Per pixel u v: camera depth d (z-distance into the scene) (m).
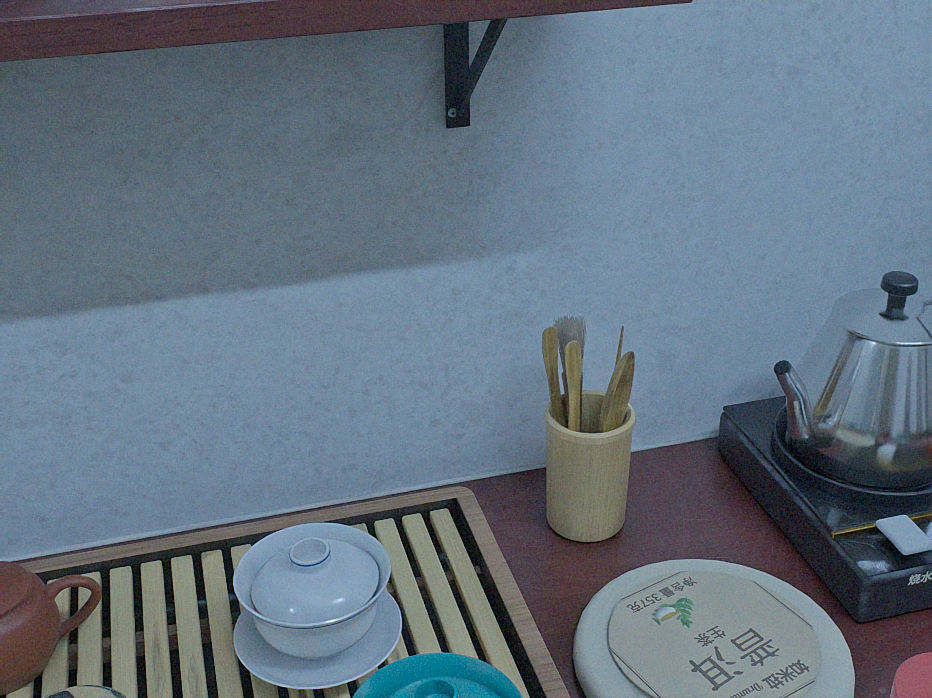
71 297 0.852
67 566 0.835
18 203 0.810
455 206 0.900
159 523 0.963
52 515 0.933
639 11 0.865
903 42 0.937
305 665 0.745
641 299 0.987
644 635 0.818
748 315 1.025
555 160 0.904
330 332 0.922
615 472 0.914
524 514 0.979
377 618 0.775
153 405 0.911
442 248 0.914
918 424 0.877
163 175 0.828
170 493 0.953
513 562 0.926
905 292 0.881
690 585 0.862
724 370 1.047
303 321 0.911
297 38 0.808
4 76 0.768
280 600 0.714
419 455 1.001
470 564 0.842
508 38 0.848
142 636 0.797
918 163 0.997
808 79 0.930
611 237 0.950
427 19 0.651
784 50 0.912
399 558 0.849
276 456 0.963
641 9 0.865
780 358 1.057
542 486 1.013
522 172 0.901
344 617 0.698
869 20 0.920
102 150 0.808
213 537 0.860
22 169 0.800
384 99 0.845
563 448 0.905
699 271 0.989
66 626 0.768
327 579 0.720
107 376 0.889
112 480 0.933
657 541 0.946
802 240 1.002
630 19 0.866
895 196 1.007
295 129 0.837
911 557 0.853
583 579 0.907
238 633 0.755
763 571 0.912
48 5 0.616
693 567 0.885
